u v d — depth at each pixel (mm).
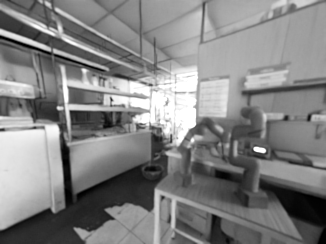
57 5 1857
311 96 1245
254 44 1437
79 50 3056
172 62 3609
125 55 3225
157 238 968
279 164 1090
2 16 2117
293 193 1272
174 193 850
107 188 2154
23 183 1396
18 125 1296
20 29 2472
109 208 1713
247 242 1130
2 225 1325
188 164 948
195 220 1291
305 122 1140
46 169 1526
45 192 1545
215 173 1147
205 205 758
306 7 1219
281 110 1364
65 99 1593
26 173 1403
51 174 1536
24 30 2500
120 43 2666
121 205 1777
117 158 2317
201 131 930
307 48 1234
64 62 3827
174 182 983
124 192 2060
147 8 1778
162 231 1399
